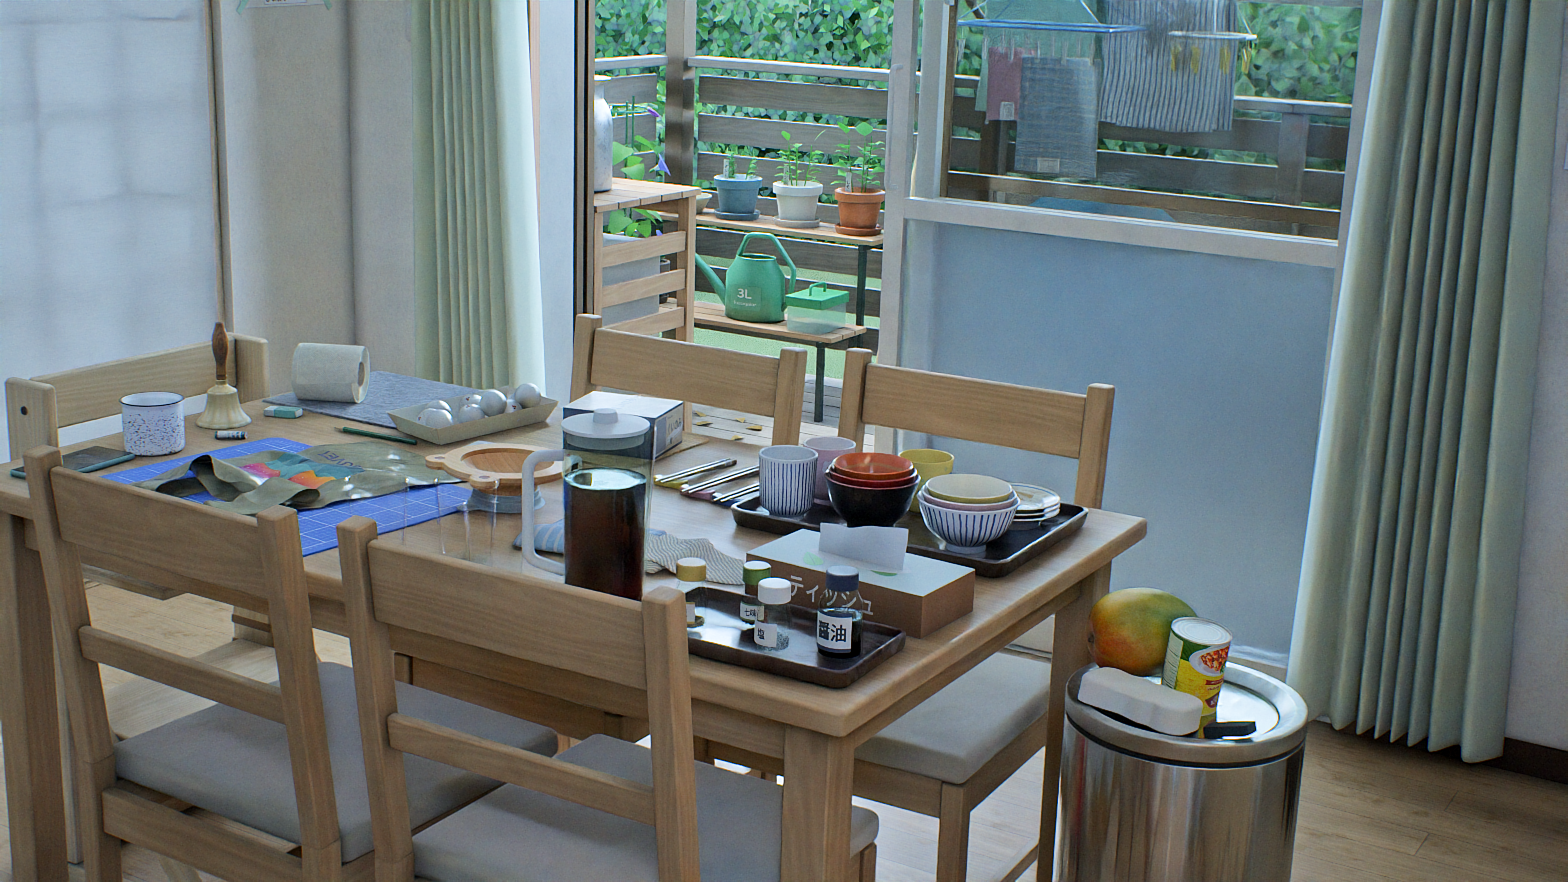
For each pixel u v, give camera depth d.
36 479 2.397
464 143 4.665
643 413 2.927
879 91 6.508
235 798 2.456
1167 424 4.061
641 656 2.001
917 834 3.436
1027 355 4.195
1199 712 2.404
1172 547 4.111
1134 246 4.019
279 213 4.845
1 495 2.679
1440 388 3.641
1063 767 2.498
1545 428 3.625
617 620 2.002
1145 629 2.476
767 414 3.143
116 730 3.029
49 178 4.283
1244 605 4.054
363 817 2.402
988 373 4.252
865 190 6.381
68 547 2.442
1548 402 3.613
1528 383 3.555
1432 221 3.535
